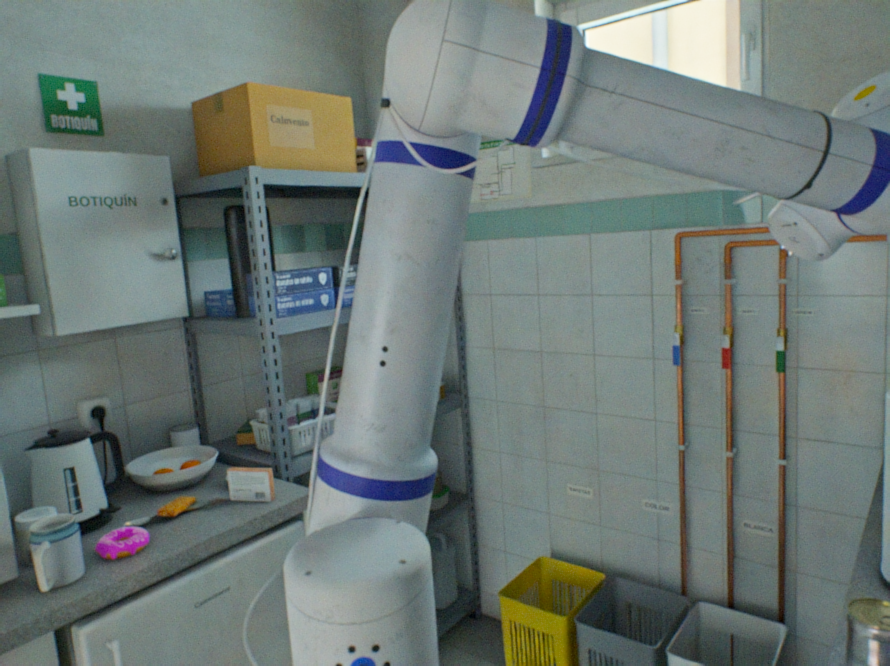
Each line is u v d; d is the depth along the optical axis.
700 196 1.886
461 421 2.566
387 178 0.778
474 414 2.520
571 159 2.085
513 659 2.178
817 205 0.735
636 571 2.190
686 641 1.891
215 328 1.911
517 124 0.658
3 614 1.183
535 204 2.222
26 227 1.617
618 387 2.132
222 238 2.128
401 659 0.647
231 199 2.151
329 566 0.657
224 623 1.474
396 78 0.651
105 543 1.369
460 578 2.694
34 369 1.701
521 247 2.280
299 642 0.655
